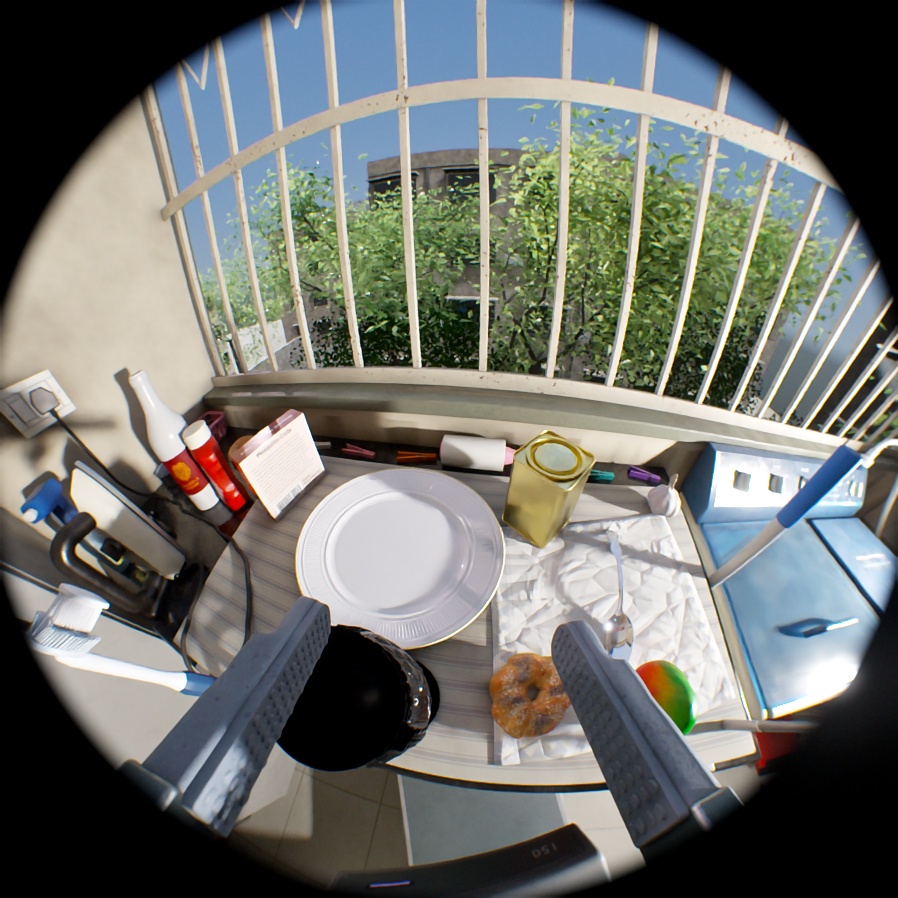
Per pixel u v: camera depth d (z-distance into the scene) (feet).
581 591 0.909
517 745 0.481
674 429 1.264
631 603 0.822
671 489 1.057
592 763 0.393
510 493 1.092
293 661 0.171
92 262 0.607
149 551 0.717
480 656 0.754
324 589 0.900
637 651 0.660
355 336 1.497
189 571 0.919
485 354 1.452
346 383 1.687
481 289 1.229
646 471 1.455
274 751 1.177
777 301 0.727
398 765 0.440
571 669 0.214
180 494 1.333
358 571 0.997
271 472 1.113
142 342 1.104
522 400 1.459
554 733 0.495
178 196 0.830
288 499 1.244
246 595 0.864
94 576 0.447
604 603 0.849
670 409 1.369
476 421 1.544
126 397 1.053
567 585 0.940
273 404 1.687
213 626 0.712
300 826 0.931
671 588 0.824
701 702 0.432
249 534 1.120
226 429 1.866
